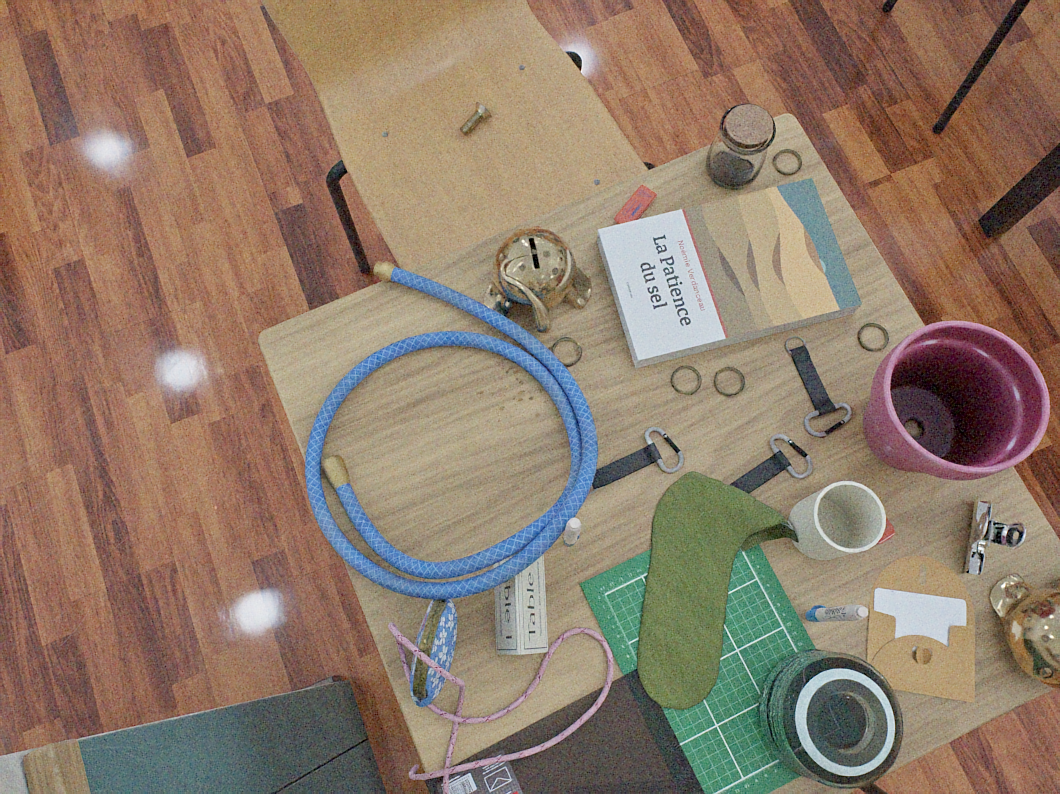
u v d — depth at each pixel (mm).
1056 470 1601
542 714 789
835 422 865
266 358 885
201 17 1882
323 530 823
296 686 1499
